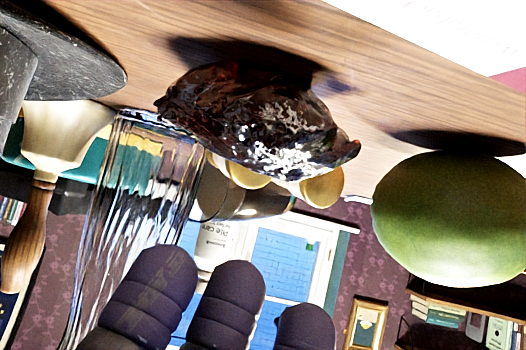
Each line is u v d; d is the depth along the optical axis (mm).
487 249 140
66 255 1922
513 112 117
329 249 2363
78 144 303
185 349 83
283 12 92
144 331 71
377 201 172
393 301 2272
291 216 2145
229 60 124
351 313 2190
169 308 75
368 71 113
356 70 115
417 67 103
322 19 90
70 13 127
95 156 384
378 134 182
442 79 106
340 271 2238
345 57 108
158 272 77
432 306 2101
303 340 87
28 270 297
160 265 78
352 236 2246
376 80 118
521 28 75
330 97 145
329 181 276
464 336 2353
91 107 291
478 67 93
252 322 88
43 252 1880
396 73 110
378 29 89
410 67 104
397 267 2291
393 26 85
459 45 86
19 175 758
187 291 80
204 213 400
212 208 394
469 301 2376
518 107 112
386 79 116
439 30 82
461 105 121
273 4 89
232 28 107
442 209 145
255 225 2284
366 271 2249
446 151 164
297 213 2154
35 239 297
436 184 150
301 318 90
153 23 118
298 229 2339
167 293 76
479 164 150
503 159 171
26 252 292
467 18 75
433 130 154
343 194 589
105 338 69
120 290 76
